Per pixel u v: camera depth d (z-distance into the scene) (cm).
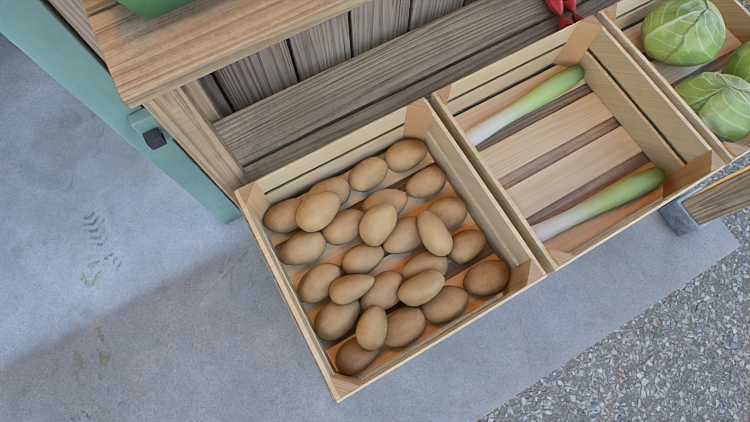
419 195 76.2
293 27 46.0
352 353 66.2
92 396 123.1
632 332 129.3
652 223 139.9
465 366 125.9
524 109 81.3
